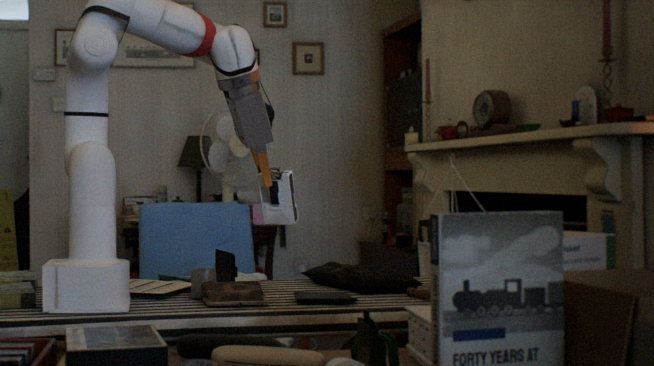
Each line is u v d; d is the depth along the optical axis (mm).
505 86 2840
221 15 4613
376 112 4710
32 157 4489
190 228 3271
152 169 4563
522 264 831
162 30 1256
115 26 1248
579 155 2348
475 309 816
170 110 4577
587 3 2356
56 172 4503
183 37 1259
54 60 4507
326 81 4679
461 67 3188
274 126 4643
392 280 1369
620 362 765
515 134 2521
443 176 3291
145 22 1250
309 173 4663
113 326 1057
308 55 4656
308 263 4658
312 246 4662
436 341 812
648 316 393
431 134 3486
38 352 988
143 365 928
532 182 2607
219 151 3732
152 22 1250
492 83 2935
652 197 2083
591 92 2290
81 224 1223
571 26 2437
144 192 4557
